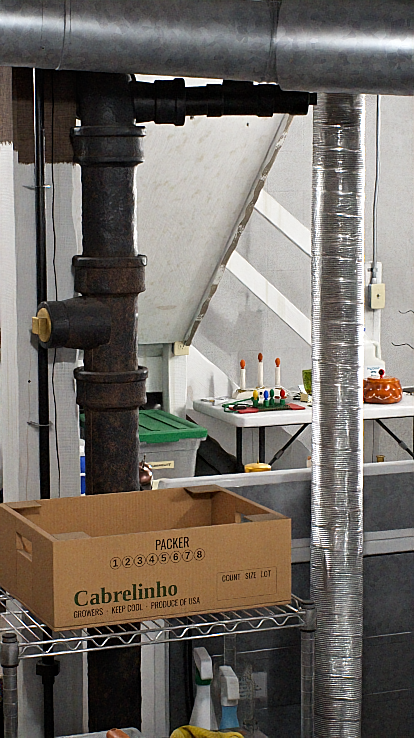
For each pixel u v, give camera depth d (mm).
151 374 7392
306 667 3122
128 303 3413
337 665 3705
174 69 3007
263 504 3787
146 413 7253
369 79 2994
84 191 3396
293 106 3432
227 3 3006
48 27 2905
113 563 2992
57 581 2954
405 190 8769
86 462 3473
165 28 2956
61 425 3573
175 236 6620
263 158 6344
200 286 6956
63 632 3629
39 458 3563
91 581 2980
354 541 3711
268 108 3429
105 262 3364
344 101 3588
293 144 8503
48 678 3566
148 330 7135
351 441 3690
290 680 3868
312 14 2989
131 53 2960
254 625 3817
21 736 3644
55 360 3550
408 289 8844
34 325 3381
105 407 3406
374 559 3912
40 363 3484
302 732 3143
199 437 6808
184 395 7363
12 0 2892
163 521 3408
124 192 3379
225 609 3091
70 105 3496
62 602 2963
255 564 3105
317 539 3724
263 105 3424
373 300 7593
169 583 3040
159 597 3036
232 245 6738
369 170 8679
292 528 3822
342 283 3632
